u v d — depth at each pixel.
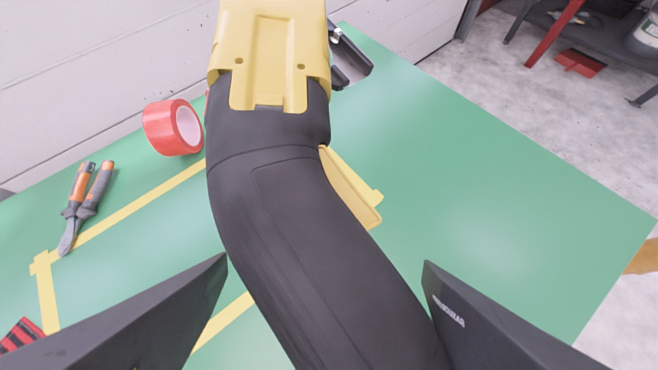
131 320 0.052
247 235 0.073
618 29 1.443
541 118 1.392
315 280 0.069
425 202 0.434
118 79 0.670
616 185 1.171
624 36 1.410
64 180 0.511
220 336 0.356
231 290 0.385
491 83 1.550
